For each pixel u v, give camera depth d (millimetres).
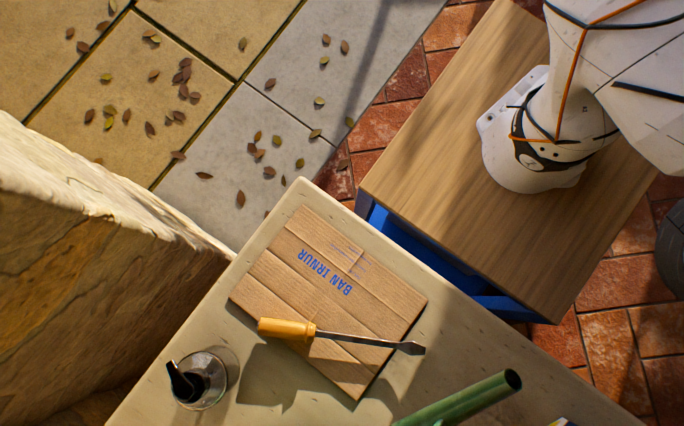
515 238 847
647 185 864
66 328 699
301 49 1613
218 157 1553
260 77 1596
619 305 1498
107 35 1617
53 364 737
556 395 651
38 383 739
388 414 644
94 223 596
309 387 648
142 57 1602
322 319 657
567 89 570
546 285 835
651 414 1455
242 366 651
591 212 855
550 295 833
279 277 665
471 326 663
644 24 486
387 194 856
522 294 832
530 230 849
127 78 1590
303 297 661
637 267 1517
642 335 1486
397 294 663
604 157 871
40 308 613
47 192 492
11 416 733
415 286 670
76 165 859
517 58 898
